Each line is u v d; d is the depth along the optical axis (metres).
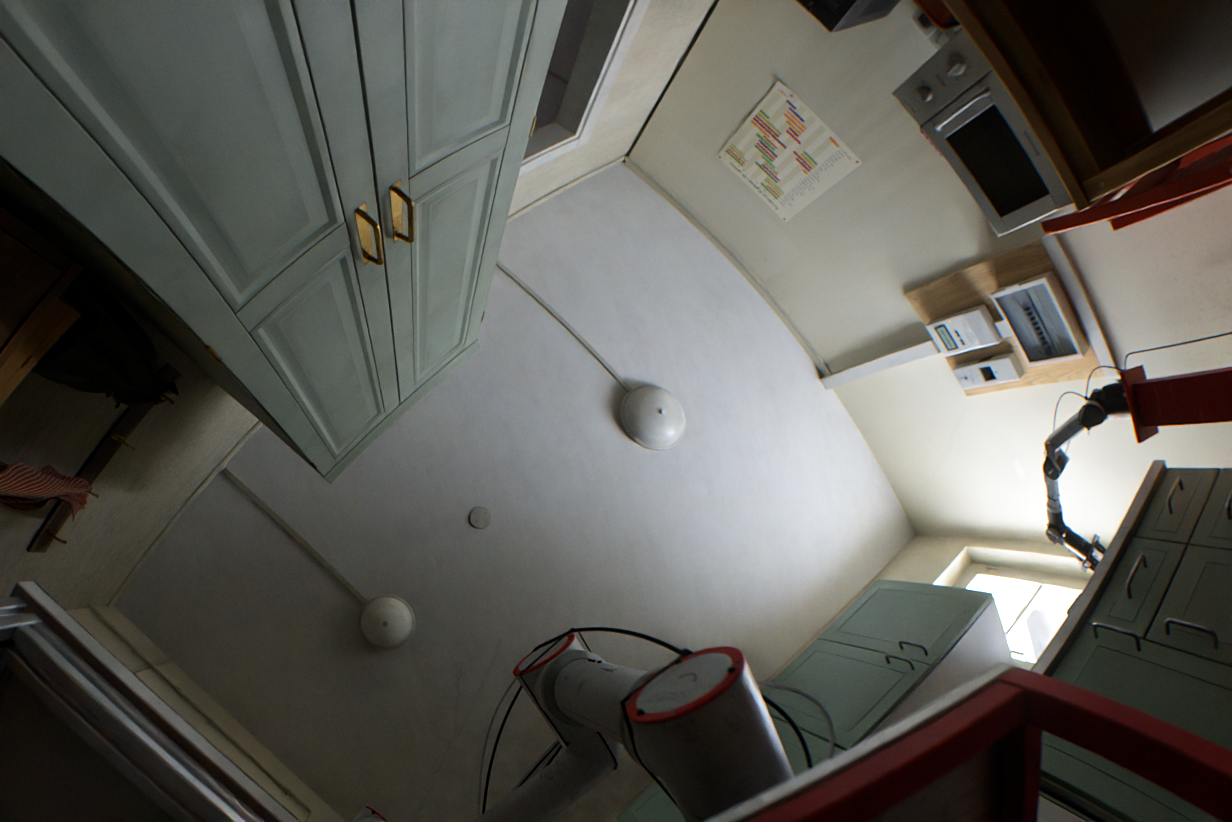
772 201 0.966
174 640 2.295
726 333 1.650
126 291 0.566
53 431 1.015
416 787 2.570
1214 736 0.220
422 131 0.359
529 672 0.808
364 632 2.236
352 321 0.799
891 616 1.379
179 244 0.361
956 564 1.612
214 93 0.179
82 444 1.157
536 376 1.820
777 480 1.924
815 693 1.497
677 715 0.403
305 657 2.331
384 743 2.487
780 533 2.025
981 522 1.439
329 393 1.029
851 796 0.270
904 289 0.876
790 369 1.682
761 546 2.059
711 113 0.709
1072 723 0.195
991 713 0.243
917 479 1.646
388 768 2.534
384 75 0.229
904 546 1.966
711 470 1.938
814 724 1.419
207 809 0.465
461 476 2.012
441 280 0.842
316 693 2.396
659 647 2.277
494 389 1.852
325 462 1.425
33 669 0.418
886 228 0.696
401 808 2.614
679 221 1.401
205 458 1.804
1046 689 0.215
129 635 2.161
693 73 0.559
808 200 0.837
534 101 0.344
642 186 1.327
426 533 2.113
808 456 1.856
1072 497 0.851
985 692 0.258
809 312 1.392
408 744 2.487
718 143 0.843
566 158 1.116
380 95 0.261
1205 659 0.241
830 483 1.896
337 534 2.117
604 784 2.548
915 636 1.239
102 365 0.759
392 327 0.921
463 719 2.436
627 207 1.400
